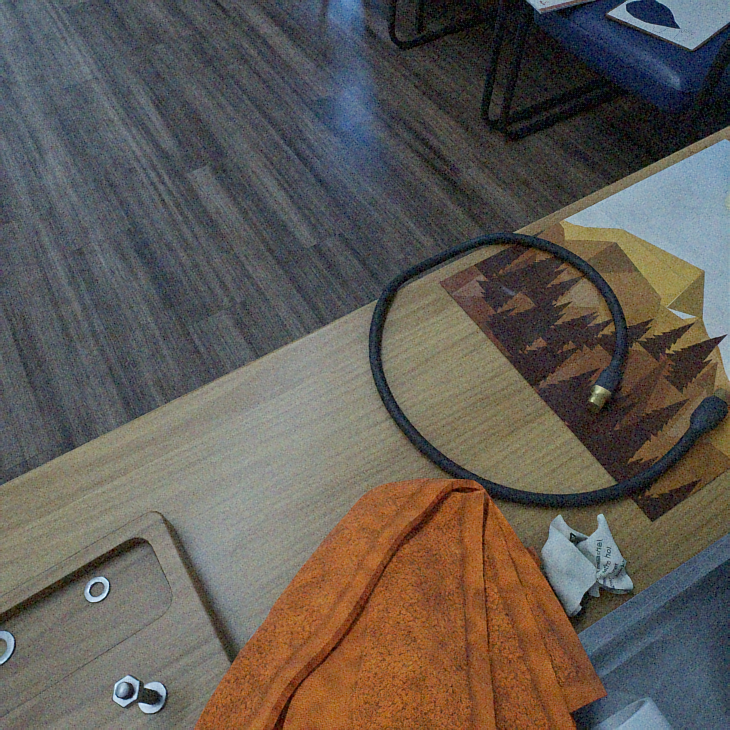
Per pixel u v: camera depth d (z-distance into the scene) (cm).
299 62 217.0
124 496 36.2
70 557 32.2
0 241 172.6
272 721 23.3
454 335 41.8
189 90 209.8
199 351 149.4
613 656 30.3
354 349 41.4
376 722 22.9
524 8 154.2
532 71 209.3
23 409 142.0
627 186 49.3
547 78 206.7
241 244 168.8
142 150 192.8
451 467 35.7
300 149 190.5
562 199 174.4
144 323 154.8
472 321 42.4
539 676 25.9
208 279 162.2
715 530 33.9
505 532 31.3
